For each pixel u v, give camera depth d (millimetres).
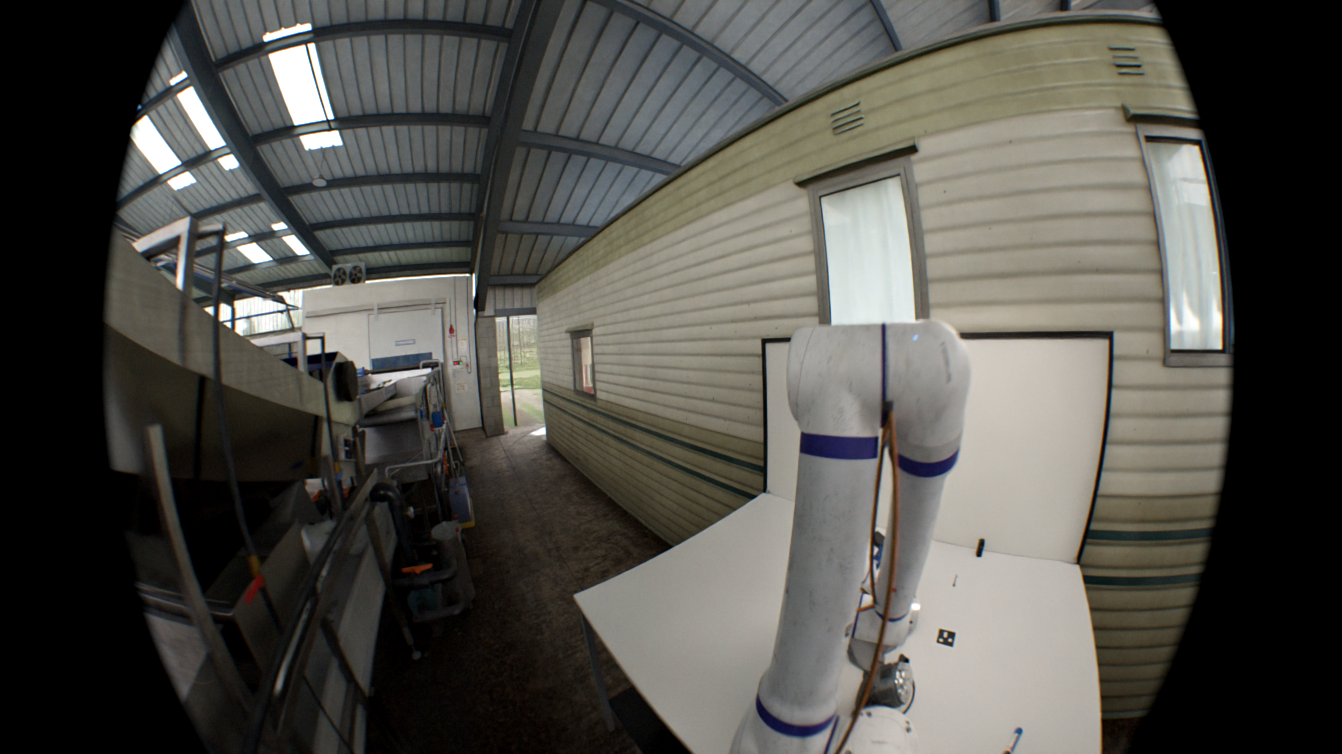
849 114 1332
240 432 306
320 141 3300
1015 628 445
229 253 3211
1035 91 512
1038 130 558
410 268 10337
